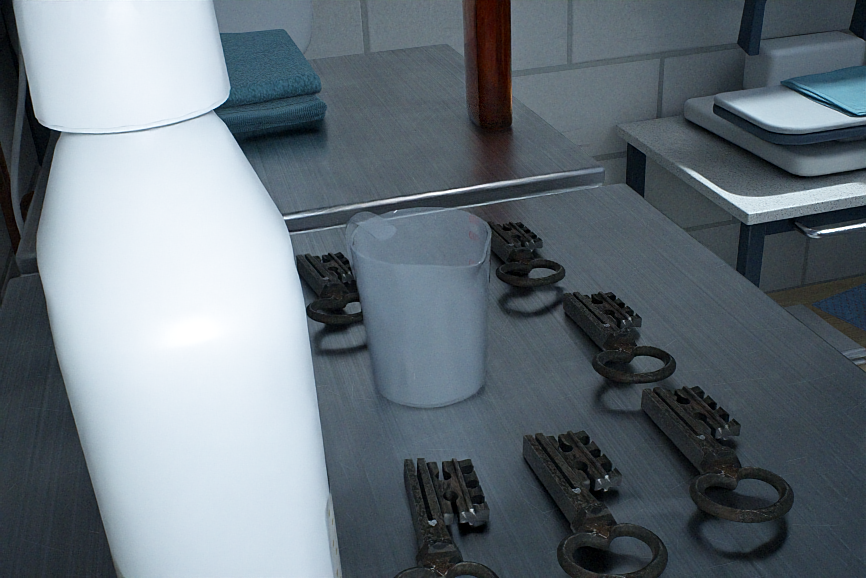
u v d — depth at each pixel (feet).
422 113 3.838
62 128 1.000
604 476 1.717
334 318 2.258
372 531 1.680
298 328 1.060
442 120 3.743
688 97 7.350
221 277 0.995
